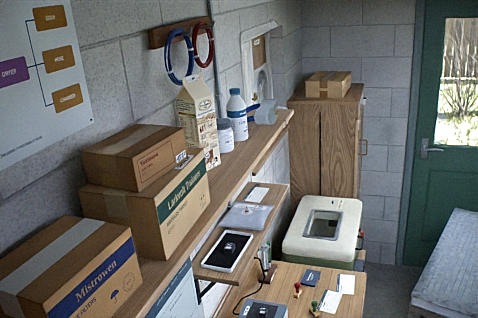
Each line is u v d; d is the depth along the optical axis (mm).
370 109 2788
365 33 2601
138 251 805
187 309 1095
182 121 1137
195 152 925
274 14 2102
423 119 2698
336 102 2364
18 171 685
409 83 2635
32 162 713
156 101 1093
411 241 3085
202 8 1314
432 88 2601
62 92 768
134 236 791
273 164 2266
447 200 2868
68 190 803
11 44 649
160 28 1049
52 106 746
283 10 2267
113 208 777
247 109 1615
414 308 1830
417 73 2582
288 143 2575
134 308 679
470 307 1703
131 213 769
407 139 2772
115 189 779
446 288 1827
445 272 1927
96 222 710
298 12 2623
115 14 903
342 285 1787
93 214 801
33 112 705
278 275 1890
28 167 705
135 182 750
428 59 2539
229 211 1580
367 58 2660
